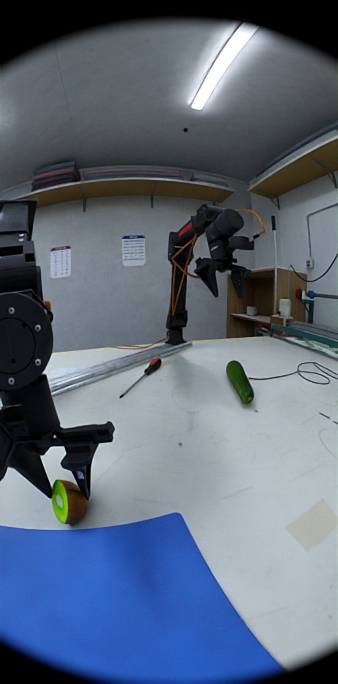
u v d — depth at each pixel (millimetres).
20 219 172
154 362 628
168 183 1238
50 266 1438
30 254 159
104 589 78
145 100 467
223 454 279
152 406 426
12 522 121
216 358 738
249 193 1612
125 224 1493
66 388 480
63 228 1359
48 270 1445
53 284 1497
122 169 1160
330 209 814
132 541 140
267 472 230
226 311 1961
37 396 147
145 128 770
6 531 102
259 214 1594
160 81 301
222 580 94
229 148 1002
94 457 270
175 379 565
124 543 136
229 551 127
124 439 318
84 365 687
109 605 61
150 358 716
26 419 134
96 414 390
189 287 1805
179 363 694
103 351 865
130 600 70
